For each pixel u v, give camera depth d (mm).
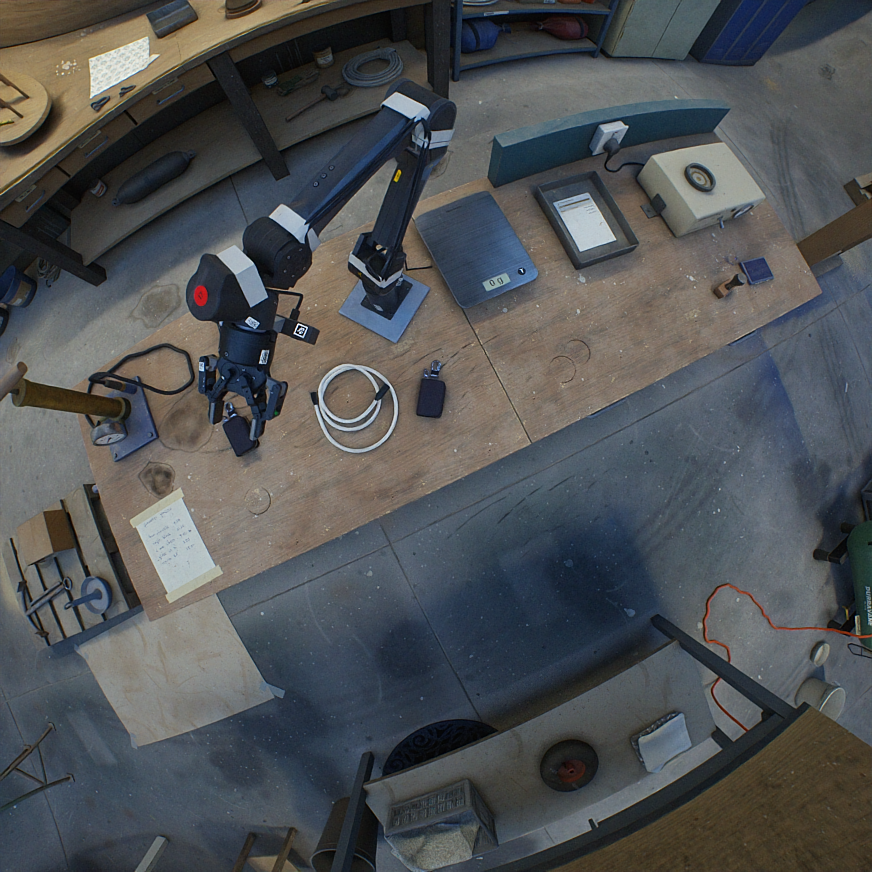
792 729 675
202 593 727
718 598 1597
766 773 607
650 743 1302
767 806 526
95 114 849
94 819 1455
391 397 760
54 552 1495
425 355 767
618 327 773
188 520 738
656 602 1598
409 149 467
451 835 1257
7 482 1631
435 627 1590
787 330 1706
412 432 755
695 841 551
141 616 1580
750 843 483
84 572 1492
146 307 1706
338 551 1615
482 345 770
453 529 1624
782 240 798
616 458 1650
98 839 1444
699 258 789
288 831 1464
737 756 743
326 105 1592
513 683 1569
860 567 1296
